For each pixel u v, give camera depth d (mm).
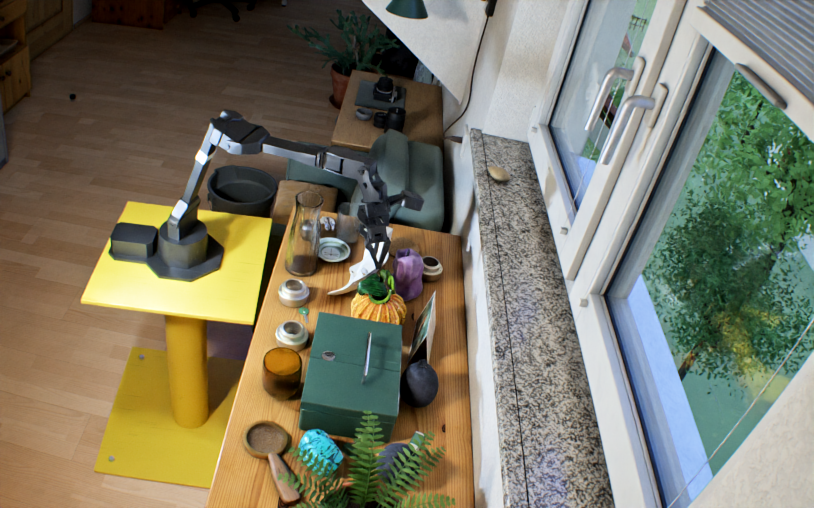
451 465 1227
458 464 1232
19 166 2927
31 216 2651
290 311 1478
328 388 1205
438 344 1491
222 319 1500
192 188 1485
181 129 3502
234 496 1076
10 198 2717
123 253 1576
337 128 2611
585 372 1121
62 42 4213
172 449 1914
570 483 921
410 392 1282
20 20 3193
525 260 1358
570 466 947
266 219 1839
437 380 1303
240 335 2383
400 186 1977
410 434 1269
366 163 1325
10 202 2694
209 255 1651
